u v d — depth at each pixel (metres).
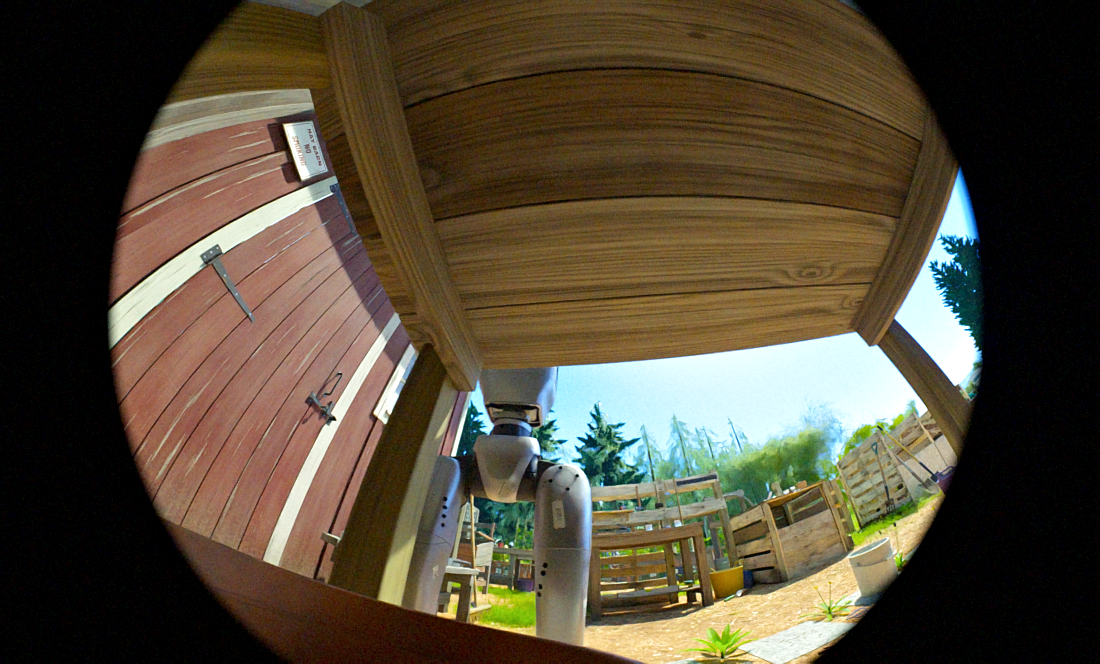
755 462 10.899
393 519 0.209
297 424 0.885
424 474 0.275
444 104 0.218
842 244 0.269
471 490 0.438
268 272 0.810
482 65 0.195
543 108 0.222
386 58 0.173
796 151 0.210
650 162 0.249
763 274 0.319
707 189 0.259
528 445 0.484
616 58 0.186
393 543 0.190
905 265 0.219
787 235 0.278
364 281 1.466
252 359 0.714
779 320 0.368
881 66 0.102
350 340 1.321
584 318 0.385
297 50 0.100
